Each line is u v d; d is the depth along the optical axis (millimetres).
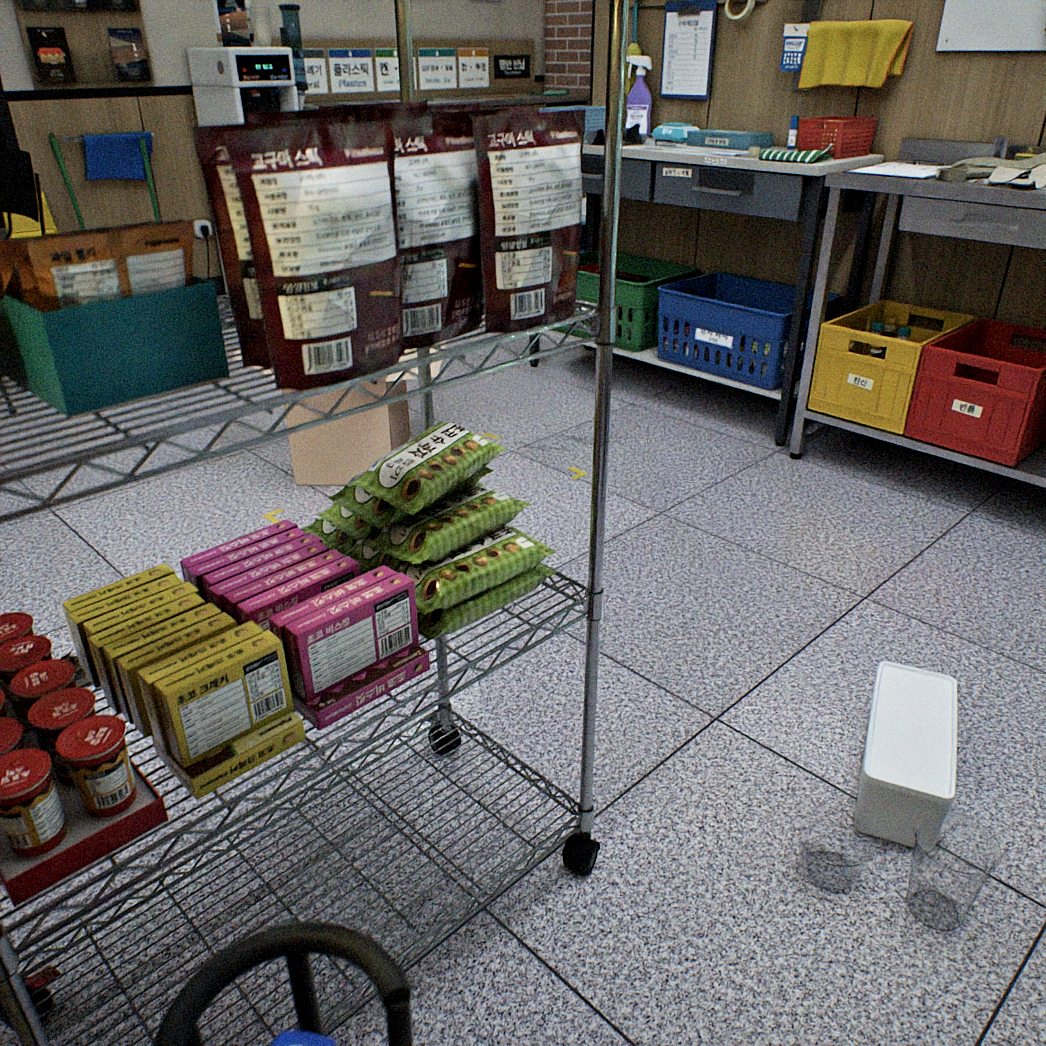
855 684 1797
